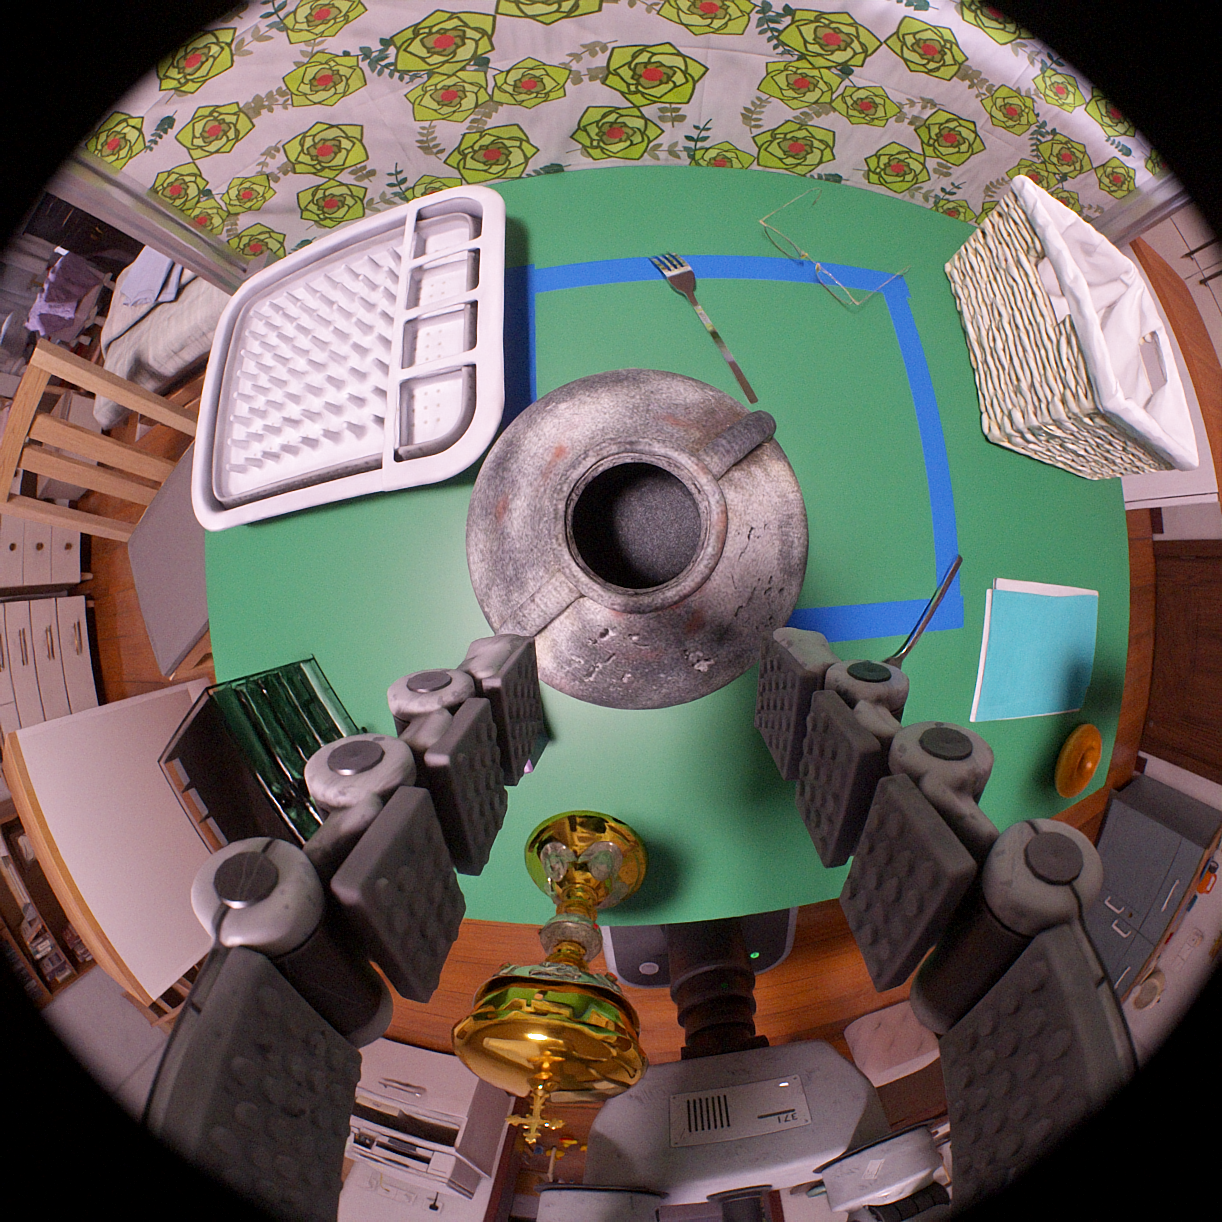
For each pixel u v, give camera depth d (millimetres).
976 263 294
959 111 151
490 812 68
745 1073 380
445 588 408
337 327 357
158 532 711
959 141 199
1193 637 735
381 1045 1205
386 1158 541
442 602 408
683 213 373
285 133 182
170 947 541
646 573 390
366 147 259
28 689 681
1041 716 384
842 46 129
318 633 417
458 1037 168
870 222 360
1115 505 359
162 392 780
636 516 388
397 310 326
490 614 307
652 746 407
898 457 380
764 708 93
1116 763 1058
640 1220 134
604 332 387
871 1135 196
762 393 384
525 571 274
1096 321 158
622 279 382
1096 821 1076
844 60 149
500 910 426
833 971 1163
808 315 376
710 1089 362
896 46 98
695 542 387
